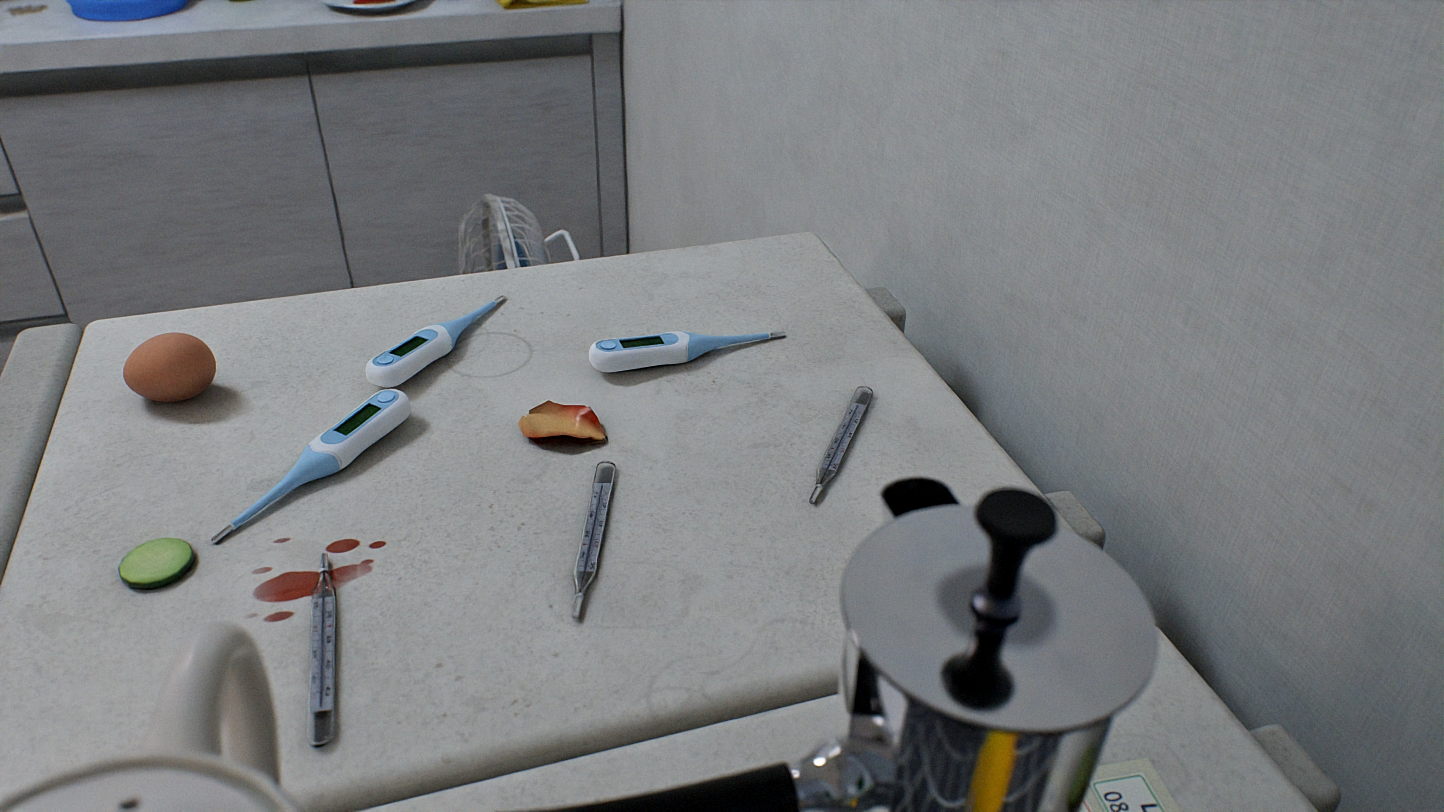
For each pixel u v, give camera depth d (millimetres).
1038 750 285
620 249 2084
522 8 1768
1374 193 475
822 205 1099
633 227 2024
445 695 488
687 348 712
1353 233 488
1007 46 732
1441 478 465
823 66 1039
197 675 282
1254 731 499
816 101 1070
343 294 790
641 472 624
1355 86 475
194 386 656
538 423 654
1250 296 555
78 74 1650
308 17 1702
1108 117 641
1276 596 571
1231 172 554
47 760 455
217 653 289
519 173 1935
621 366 698
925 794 305
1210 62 556
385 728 472
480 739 468
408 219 1920
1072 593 309
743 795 318
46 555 558
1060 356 730
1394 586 498
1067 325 716
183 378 649
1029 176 731
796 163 1151
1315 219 508
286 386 690
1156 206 613
